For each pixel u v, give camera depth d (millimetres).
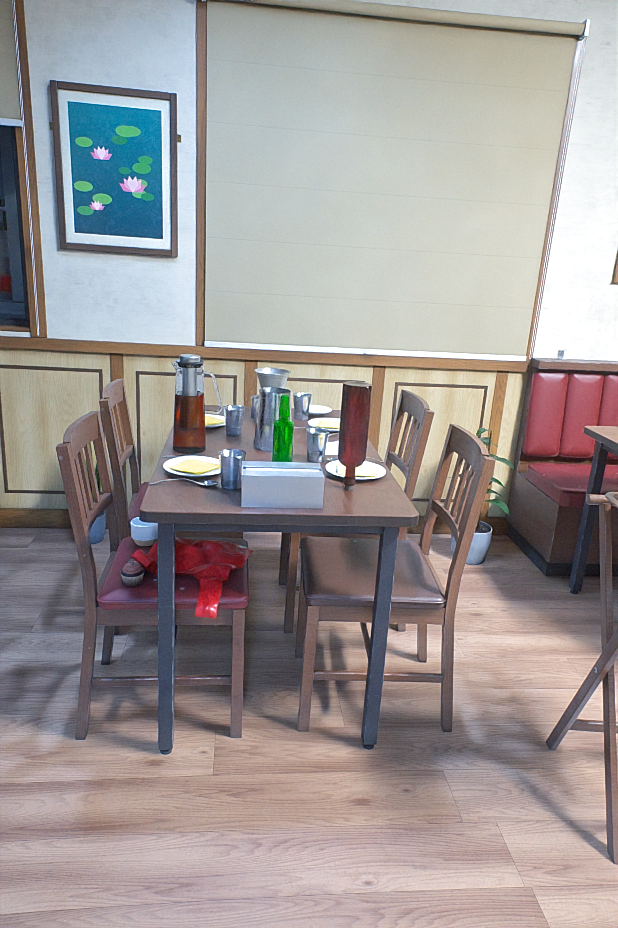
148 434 3225
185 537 2189
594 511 2855
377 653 1856
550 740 2001
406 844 1650
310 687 1964
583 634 2650
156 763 1853
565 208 3115
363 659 2385
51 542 3153
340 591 1898
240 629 1861
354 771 1867
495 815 1755
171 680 1814
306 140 2904
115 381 2473
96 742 1918
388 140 2938
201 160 2892
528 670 2388
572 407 3310
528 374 3325
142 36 2745
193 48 2775
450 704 2017
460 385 3309
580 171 3073
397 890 1532
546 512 3092
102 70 2765
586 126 3019
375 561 2100
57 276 2978
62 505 3287
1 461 3193
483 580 3045
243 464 1735
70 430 1797
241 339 3122
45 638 2397
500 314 3212
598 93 2985
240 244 2999
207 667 2284
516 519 3416
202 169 2903
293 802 1751
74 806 1702
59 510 3282
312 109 2873
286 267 3048
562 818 1762
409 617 1926
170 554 1705
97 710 2046
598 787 1876
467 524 1846
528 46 2890
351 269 3080
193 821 1676
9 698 2079
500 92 2930
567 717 1888
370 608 1911
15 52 2705
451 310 3182
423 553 2209
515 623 2695
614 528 3041
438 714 2123
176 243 2965
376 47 2831
